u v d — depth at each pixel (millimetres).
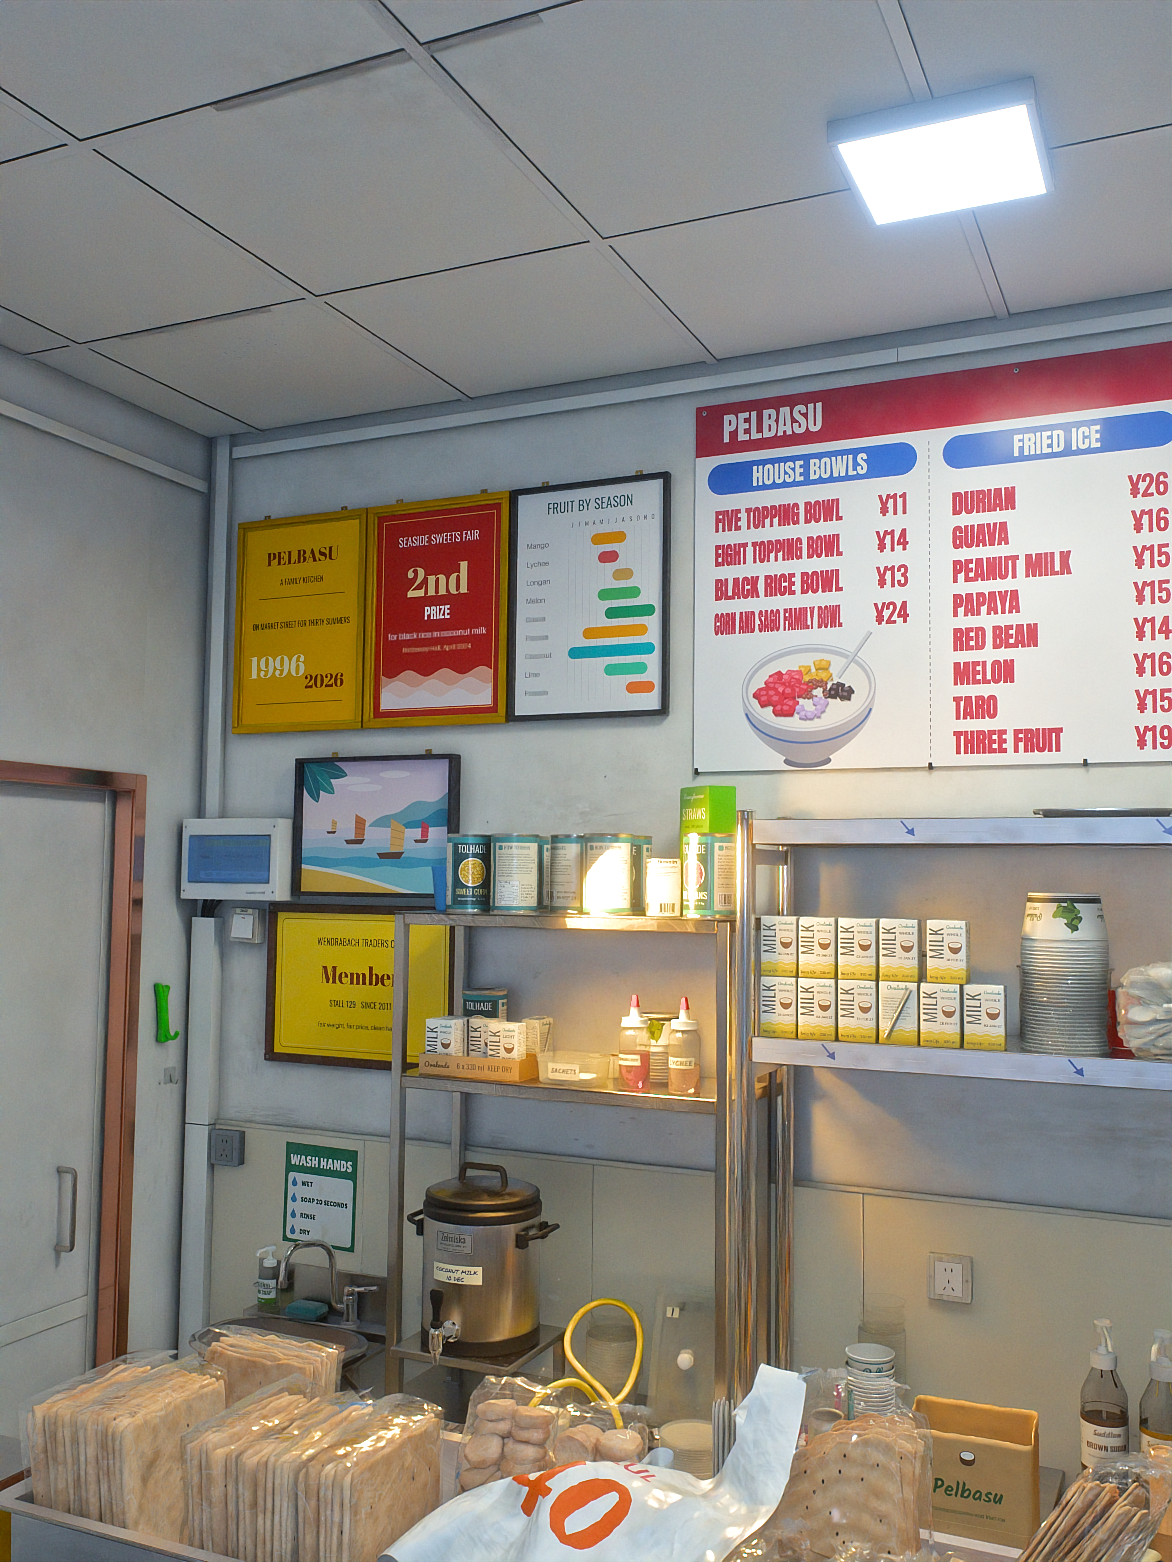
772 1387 1284
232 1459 1294
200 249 2519
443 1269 2738
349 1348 3132
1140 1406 2435
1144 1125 2569
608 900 2753
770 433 2963
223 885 3387
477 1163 2855
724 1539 1150
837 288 2652
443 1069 2881
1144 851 2602
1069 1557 1120
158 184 2283
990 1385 2644
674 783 3009
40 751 3068
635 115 2061
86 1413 1377
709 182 2255
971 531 2770
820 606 2890
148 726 3382
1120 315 2671
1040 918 2420
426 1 1797
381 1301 3206
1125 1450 2450
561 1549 1168
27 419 3031
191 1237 3420
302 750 3430
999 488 2753
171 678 3461
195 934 3480
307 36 1876
